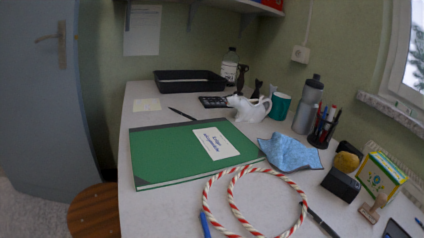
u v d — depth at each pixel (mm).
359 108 573
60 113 575
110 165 1116
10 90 419
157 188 300
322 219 259
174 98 716
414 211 211
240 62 1191
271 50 1032
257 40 1139
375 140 508
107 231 419
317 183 351
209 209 276
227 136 469
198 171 337
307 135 563
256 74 1205
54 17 387
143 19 800
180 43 960
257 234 222
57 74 499
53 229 617
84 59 748
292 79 915
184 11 873
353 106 600
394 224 201
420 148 308
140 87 804
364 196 303
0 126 451
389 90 540
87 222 419
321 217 263
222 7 895
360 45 515
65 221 712
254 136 516
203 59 1070
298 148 427
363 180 337
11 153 545
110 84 887
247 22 986
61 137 624
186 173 327
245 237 223
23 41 362
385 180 266
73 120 608
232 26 1036
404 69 451
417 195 245
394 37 455
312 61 771
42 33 394
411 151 348
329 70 690
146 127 457
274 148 407
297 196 315
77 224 396
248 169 367
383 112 439
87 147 685
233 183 327
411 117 355
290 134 555
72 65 508
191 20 875
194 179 333
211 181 325
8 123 474
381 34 410
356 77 567
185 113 600
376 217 222
